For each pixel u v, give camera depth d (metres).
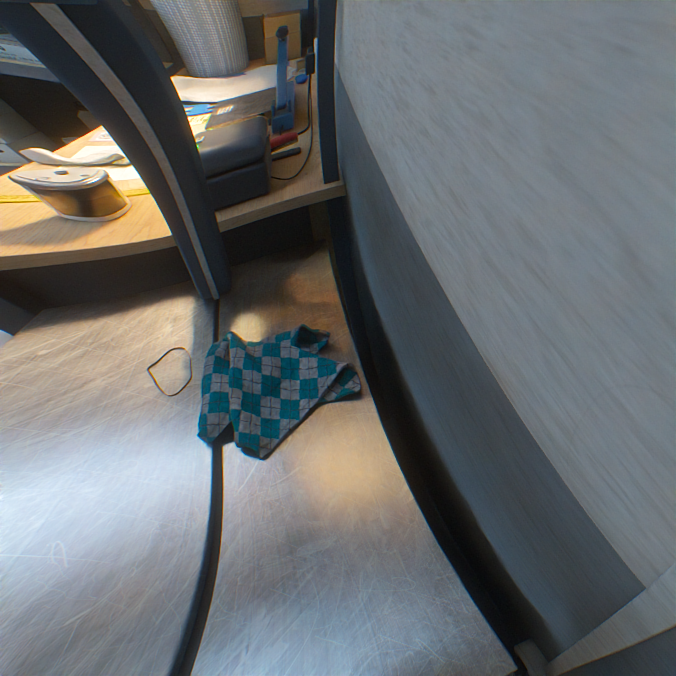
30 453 0.468
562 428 0.231
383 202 0.526
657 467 0.166
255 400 0.567
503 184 0.218
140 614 0.367
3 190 0.754
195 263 0.668
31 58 1.378
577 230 0.173
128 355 0.586
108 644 0.355
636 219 0.143
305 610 0.381
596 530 0.232
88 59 0.456
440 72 0.261
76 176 0.684
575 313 0.189
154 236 0.701
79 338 0.600
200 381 0.580
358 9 0.529
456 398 0.430
